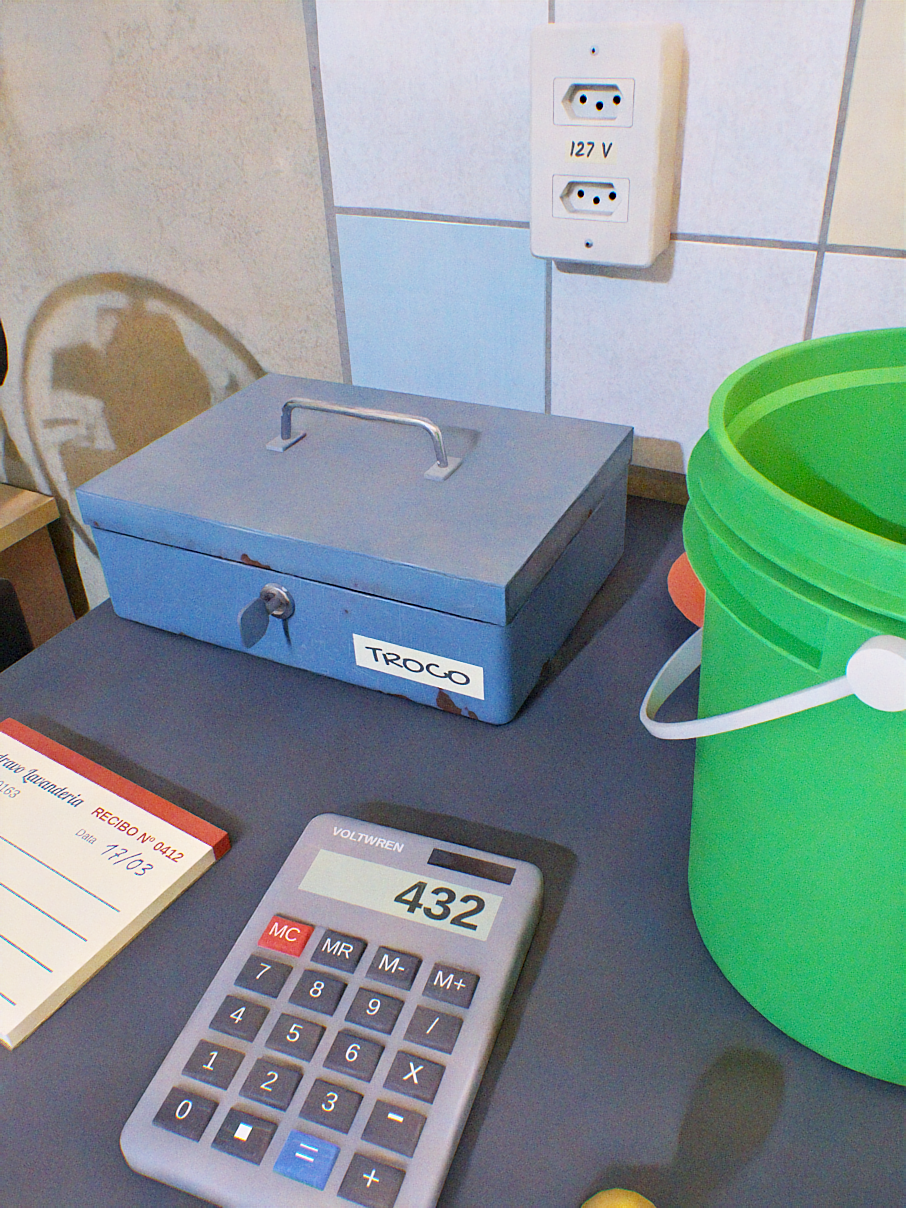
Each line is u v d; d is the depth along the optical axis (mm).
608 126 529
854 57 492
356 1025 337
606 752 466
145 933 392
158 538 521
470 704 480
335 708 502
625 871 407
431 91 602
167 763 474
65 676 535
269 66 651
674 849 415
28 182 806
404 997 344
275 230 714
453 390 703
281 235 714
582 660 526
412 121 618
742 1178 305
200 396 835
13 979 366
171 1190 310
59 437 954
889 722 250
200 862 412
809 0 488
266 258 731
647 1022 350
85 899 396
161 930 393
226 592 519
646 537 629
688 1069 335
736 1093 327
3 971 369
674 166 557
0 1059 350
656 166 528
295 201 694
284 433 562
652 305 603
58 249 828
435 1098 316
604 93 530
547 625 498
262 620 493
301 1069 326
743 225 555
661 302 600
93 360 876
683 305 594
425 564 450
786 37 500
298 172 681
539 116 543
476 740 477
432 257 659
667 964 369
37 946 378
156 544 525
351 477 527
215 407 617
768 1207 298
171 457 559
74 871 408
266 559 492
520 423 575
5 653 720
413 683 490
